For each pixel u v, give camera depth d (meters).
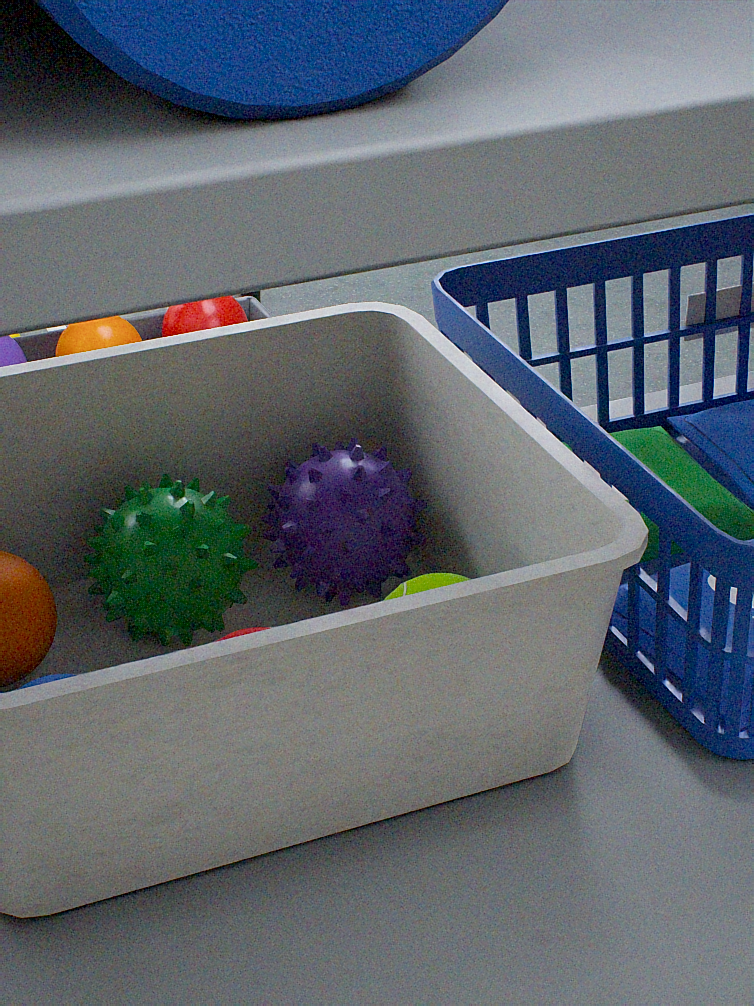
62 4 0.451
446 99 0.503
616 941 0.797
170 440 0.991
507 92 0.508
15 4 0.566
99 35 0.456
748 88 0.514
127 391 0.971
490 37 0.545
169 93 0.473
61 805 0.768
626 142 0.503
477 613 0.805
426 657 0.807
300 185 0.471
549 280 1.080
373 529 0.951
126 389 0.971
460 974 0.780
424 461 0.997
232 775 0.798
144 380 0.973
